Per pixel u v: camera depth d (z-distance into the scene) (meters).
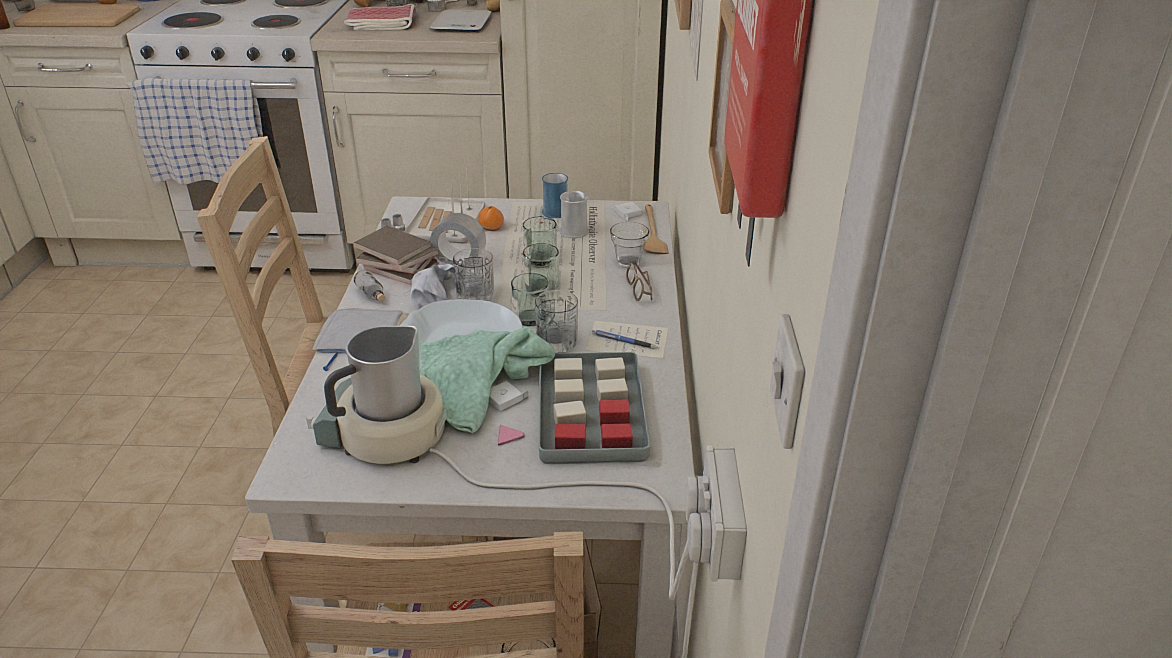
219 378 2.899
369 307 1.860
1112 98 0.477
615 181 3.172
